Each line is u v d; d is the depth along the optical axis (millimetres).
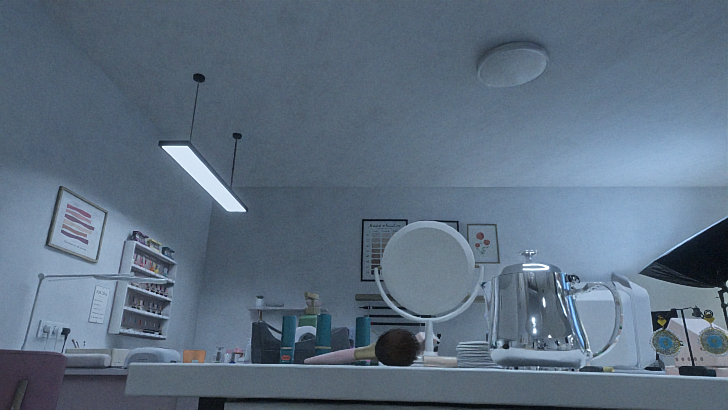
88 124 2967
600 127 3662
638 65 2941
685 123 3589
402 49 2827
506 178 4630
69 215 2783
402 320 4478
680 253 3811
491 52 2794
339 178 4715
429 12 2538
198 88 3266
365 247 4709
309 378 468
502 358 545
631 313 1112
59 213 2702
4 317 2349
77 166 2864
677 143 3889
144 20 2651
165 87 3266
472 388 457
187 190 4363
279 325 4526
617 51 2819
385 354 534
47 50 2632
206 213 4805
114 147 3235
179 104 3469
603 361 1106
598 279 4500
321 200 4899
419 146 4018
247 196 4958
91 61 3001
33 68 2531
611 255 4563
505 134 3791
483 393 455
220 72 3086
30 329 2512
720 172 4408
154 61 2996
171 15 2607
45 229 2609
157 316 3663
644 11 2517
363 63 2961
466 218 4754
